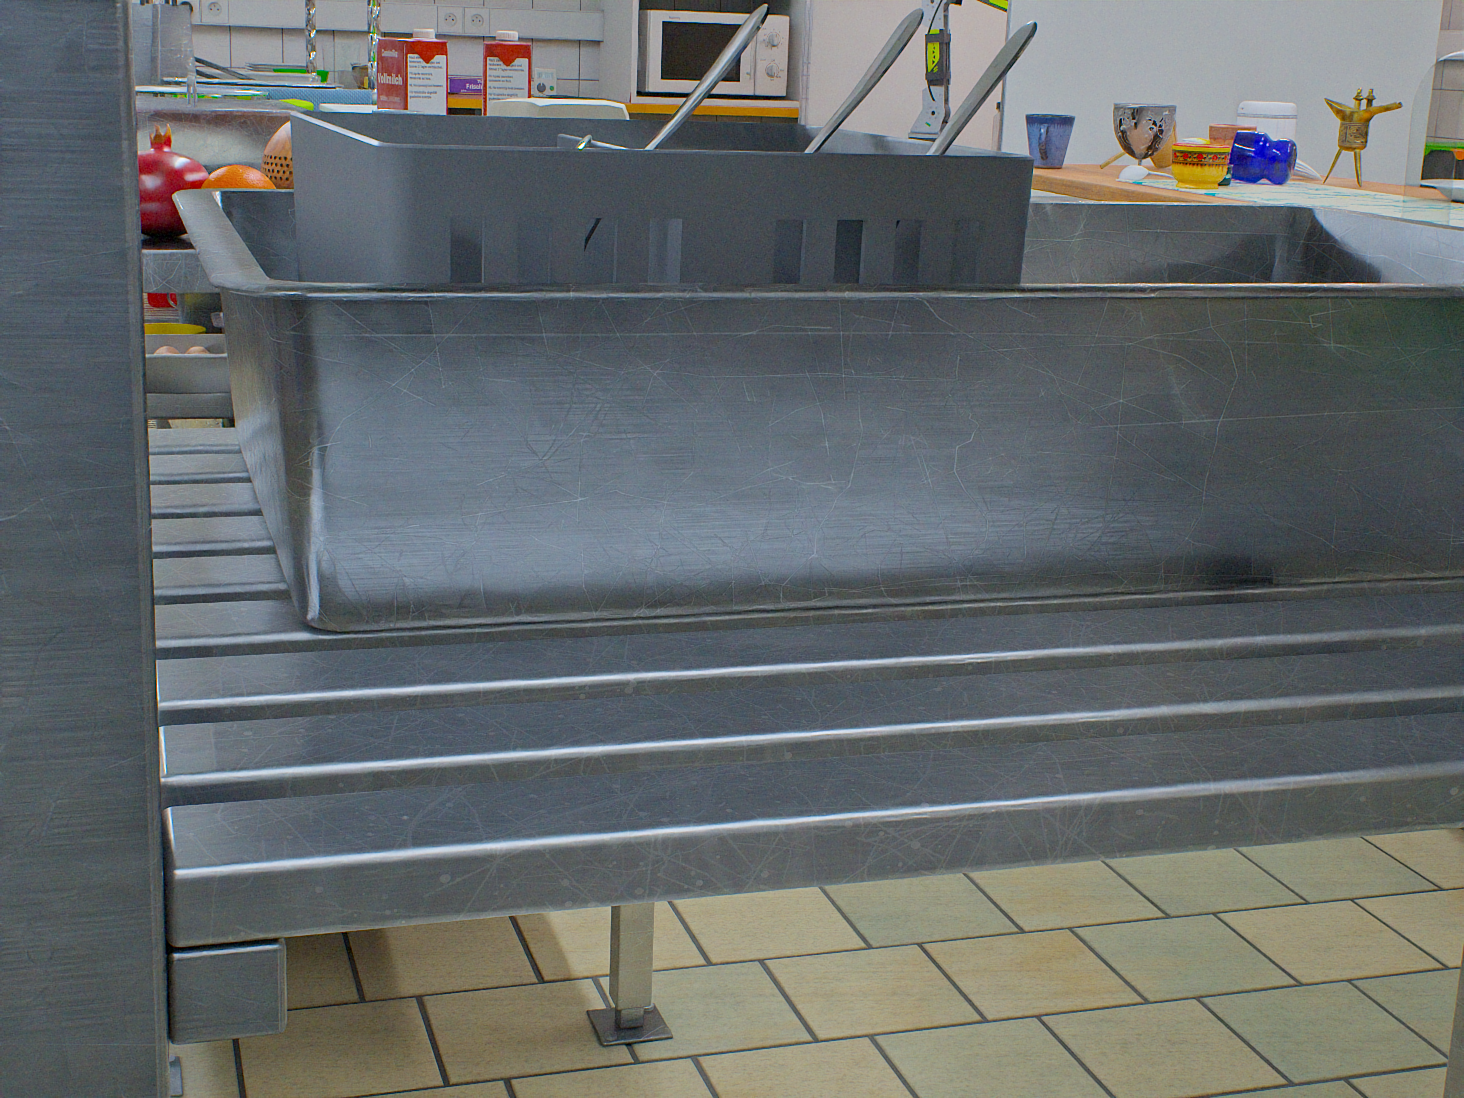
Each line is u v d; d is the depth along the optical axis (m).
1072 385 0.599
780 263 0.717
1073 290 0.575
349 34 6.214
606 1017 2.218
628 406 0.560
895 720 0.505
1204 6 4.239
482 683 0.524
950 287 0.568
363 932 2.413
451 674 0.528
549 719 0.496
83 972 0.394
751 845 0.437
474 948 2.382
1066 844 0.462
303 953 2.353
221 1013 0.411
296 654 0.539
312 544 0.549
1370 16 4.350
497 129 0.775
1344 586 0.661
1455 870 2.731
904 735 0.503
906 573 0.604
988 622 0.595
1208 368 0.611
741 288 0.547
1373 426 0.636
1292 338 0.617
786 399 0.574
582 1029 2.198
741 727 0.496
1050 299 0.577
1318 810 0.481
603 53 6.404
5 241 0.356
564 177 0.578
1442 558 0.662
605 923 2.462
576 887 0.427
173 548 0.649
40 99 0.352
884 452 0.588
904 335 0.578
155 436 0.813
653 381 0.560
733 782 0.459
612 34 6.284
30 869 0.386
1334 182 3.551
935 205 0.619
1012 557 0.613
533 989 2.285
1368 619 0.614
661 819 0.435
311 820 0.427
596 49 6.452
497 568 0.564
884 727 0.502
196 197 0.759
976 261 0.632
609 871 0.429
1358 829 0.486
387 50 2.457
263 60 6.158
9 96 0.351
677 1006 2.258
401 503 0.550
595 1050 2.154
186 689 0.508
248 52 6.139
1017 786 0.463
